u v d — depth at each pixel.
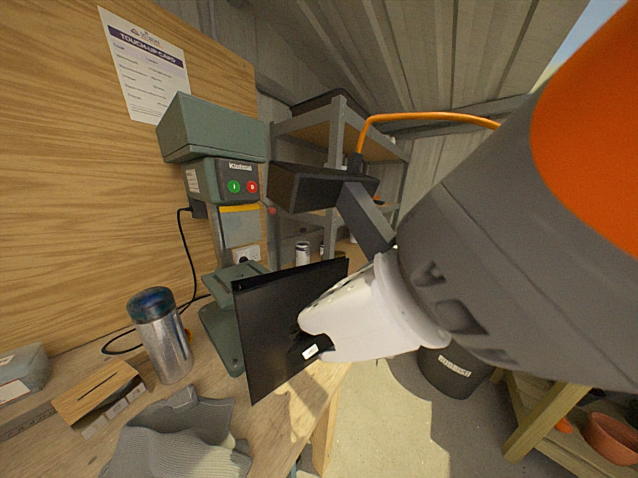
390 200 1.446
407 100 0.994
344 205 0.124
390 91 0.919
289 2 0.562
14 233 0.331
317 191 0.103
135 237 0.464
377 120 0.124
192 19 0.481
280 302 0.290
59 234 0.370
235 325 0.484
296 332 0.186
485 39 0.601
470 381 0.967
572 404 0.637
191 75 0.471
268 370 0.324
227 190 0.303
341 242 1.389
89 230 0.400
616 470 0.637
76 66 0.338
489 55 0.655
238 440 0.273
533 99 0.055
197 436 0.243
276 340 0.312
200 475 0.217
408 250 0.079
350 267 0.958
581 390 0.614
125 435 0.253
